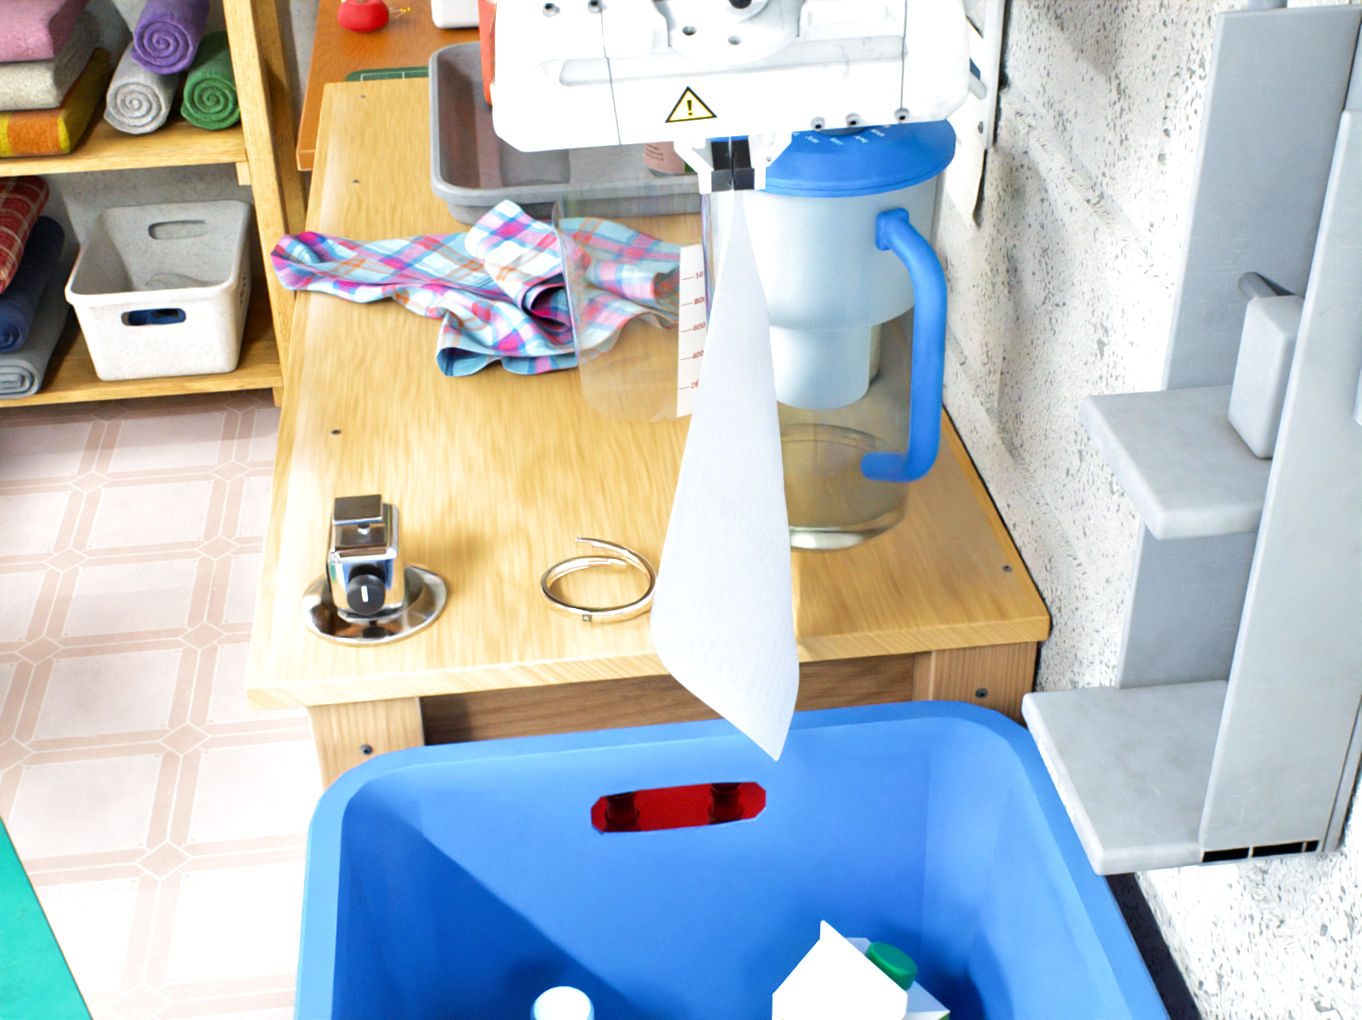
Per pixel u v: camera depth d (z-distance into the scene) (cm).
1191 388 65.6
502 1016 104.2
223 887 202.9
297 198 295.4
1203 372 65.9
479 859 98.6
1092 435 64.4
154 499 274.1
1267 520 58.1
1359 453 57.0
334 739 100.4
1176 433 62.8
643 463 115.5
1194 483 60.0
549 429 119.5
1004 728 96.9
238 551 261.4
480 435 119.0
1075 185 91.6
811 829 100.4
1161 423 63.5
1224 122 60.5
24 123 252.4
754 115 74.3
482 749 96.3
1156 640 72.8
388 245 141.2
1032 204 98.7
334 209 152.1
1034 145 97.5
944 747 98.6
